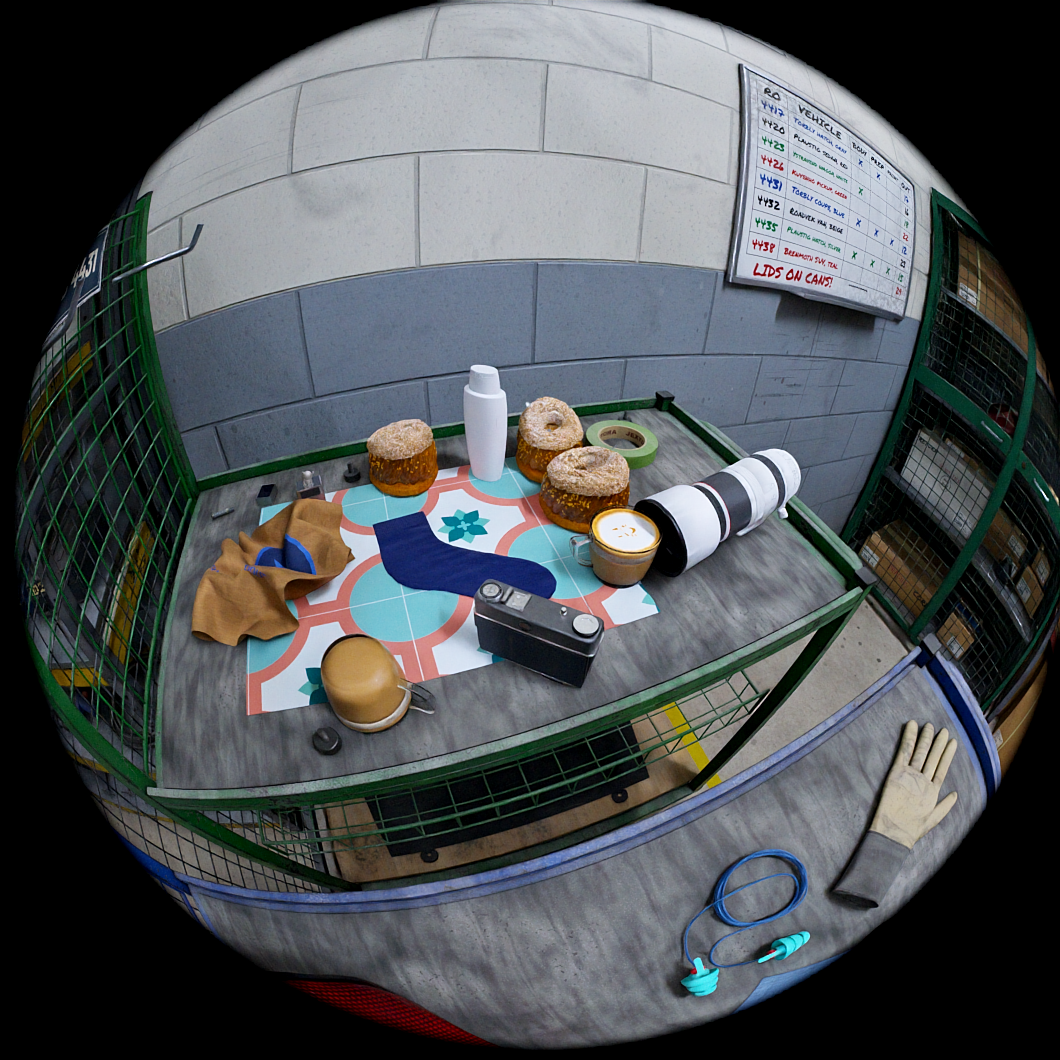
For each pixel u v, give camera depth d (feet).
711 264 2.702
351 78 1.240
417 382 2.591
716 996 0.551
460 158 1.827
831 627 1.878
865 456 5.033
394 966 0.672
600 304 2.669
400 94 1.441
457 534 1.939
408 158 1.735
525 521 2.021
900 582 5.254
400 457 1.980
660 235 2.467
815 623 1.585
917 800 0.908
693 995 0.582
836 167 2.264
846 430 4.493
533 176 2.015
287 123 1.298
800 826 1.002
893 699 1.307
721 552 1.921
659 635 1.583
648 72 1.636
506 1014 0.568
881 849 0.805
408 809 3.023
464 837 2.921
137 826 2.361
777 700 2.307
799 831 0.989
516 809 3.134
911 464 4.833
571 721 1.258
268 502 2.029
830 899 0.759
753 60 1.486
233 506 2.020
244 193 1.482
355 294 2.125
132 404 1.697
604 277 2.556
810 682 4.726
